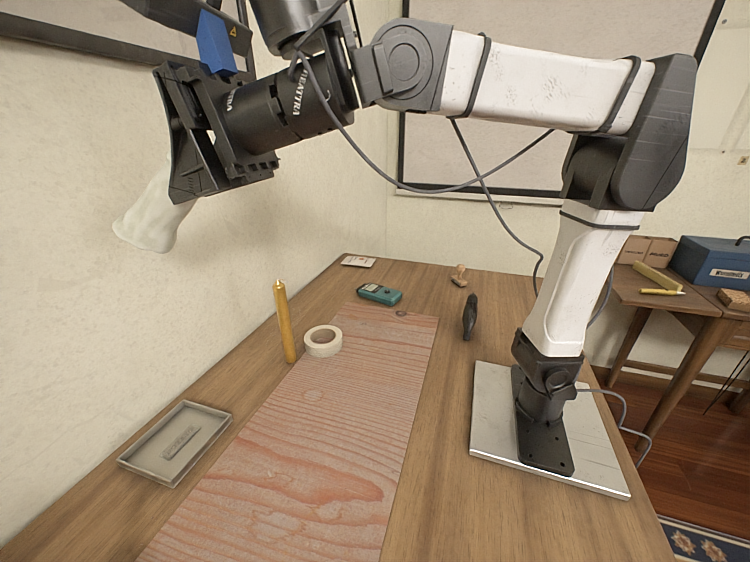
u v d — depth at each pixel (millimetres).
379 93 236
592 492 396
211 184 291
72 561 329
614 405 1569
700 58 1051
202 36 252
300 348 651
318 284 920
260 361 614
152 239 335
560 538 351
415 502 383
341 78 252
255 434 464
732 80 1082
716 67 1079
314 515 367
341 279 952
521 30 1158
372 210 1450
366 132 1238
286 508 374
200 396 533
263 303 749
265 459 429
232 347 666
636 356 1623
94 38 351
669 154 271
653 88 251
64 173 356
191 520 361
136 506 377
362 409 506
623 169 275
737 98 1097
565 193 350
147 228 327
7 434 341
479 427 466
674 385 1165
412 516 370
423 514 372
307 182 864
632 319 1546
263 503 378
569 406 503
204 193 282
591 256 337
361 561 328
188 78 240
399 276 974
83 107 364
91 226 388
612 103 263
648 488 1205
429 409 511
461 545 344
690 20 1020
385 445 449
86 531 353
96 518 365
